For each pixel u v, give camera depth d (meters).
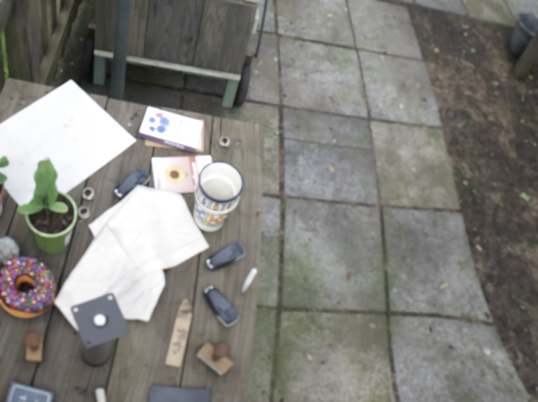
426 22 2.721
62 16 2.210
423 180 1.932
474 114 2.190
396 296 1.561
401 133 2.133
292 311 1.576
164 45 1.997
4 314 0.846
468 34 2.647
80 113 1.192
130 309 0.853
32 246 0.951
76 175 1.072
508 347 1.402
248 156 1.108
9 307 0.824
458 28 2.686
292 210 1.883
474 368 1.355
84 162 1.096
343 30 2.651
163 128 1.157
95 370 0.774
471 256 1.638
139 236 0.955
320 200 1.913
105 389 0.826
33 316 0.836
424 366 1.365
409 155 2.038
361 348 1.435
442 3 2.855
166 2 1.886
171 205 1.013
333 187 1.950
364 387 1.336
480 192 1.854
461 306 1.499
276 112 2.250
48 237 0.887
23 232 0.973
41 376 0.763
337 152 2.078
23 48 1.535
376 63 2.470
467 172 1.940
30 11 1.471
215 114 2.245
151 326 0.835
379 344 1.436
